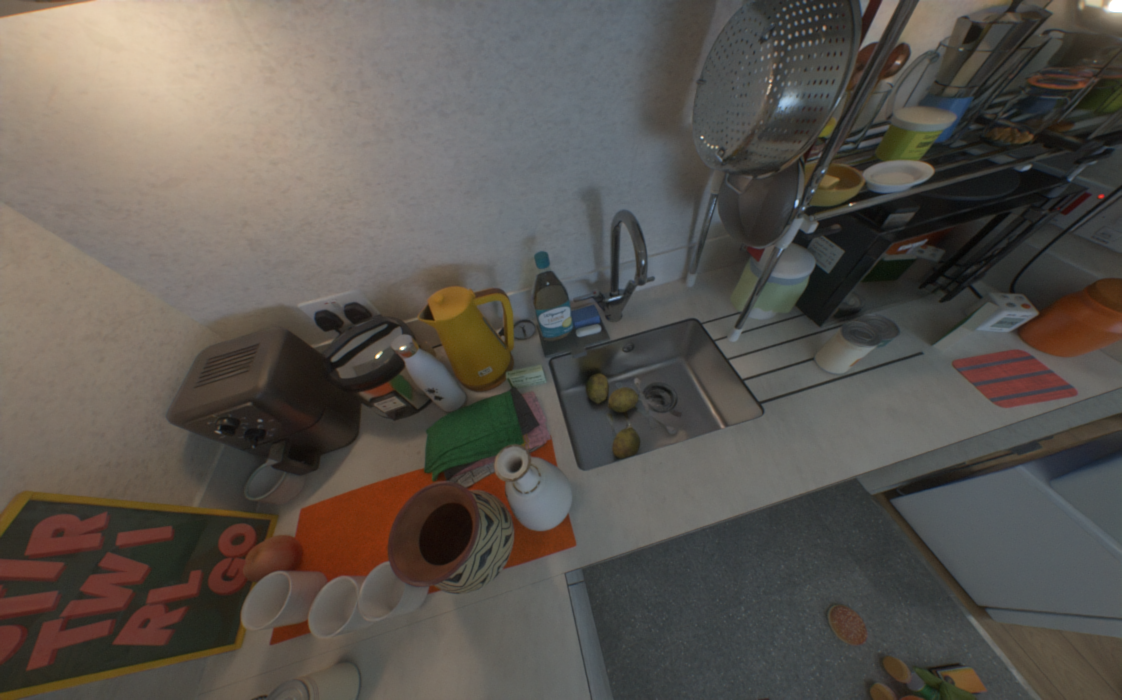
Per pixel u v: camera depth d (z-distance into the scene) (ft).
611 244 2.299
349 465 2.363
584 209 2.343
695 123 1.618
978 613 3.586
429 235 2.189
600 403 3.156
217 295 2.128
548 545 1.890
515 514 1.721
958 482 3.436
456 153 1.850
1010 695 3.211
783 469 2.004
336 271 2.215
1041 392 2.099
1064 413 2.492
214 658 1.757
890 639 3.543
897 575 3.860
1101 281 2.025
